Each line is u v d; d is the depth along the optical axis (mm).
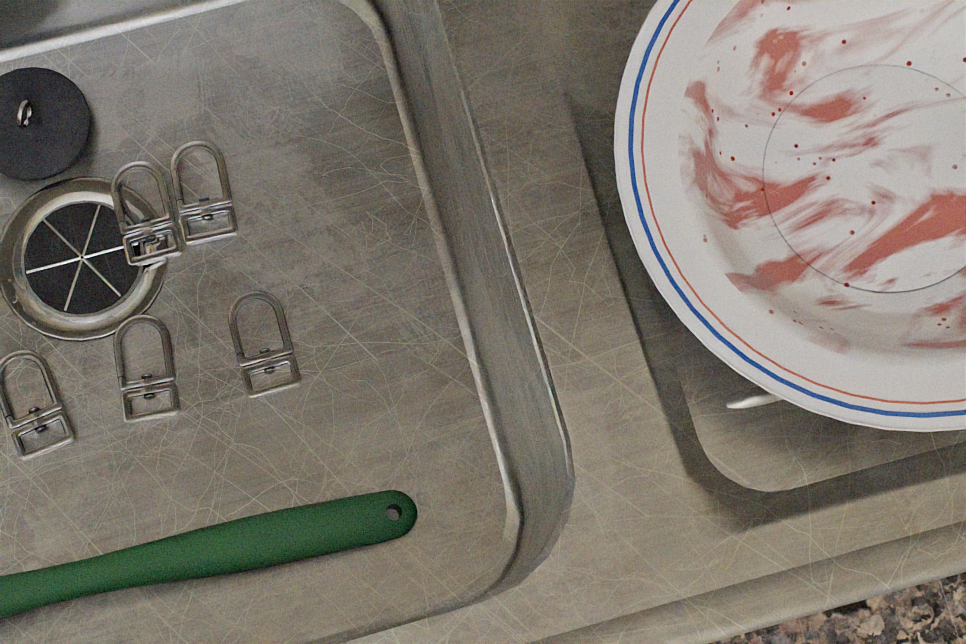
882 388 650
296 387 863
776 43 710
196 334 873
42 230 886
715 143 697
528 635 664
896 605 668
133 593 841
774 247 697
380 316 874
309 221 887
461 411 861
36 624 838
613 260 701
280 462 856
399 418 861
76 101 891
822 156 709
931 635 665
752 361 651
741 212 698
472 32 726
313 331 872
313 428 860
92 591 809
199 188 892
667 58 683
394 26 882
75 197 890
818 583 666
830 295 691
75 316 876
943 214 703
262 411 862
